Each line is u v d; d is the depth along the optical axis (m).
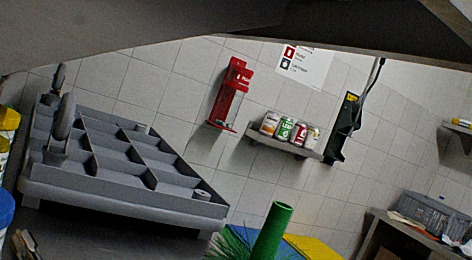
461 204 2.436
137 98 1.579
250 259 0.568
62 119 0.704
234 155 1.861
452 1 0.084
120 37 0.165
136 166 0.944
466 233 2.326
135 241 0.751
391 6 0.175
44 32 0.150
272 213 0.556
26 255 0.505
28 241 0.532
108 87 1.512
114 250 0.682
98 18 0.158
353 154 2.219
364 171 2.300
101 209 0.737
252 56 1.764
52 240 0.621
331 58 1.964
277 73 1.847
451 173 2.560
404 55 0.153
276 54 1.817
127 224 0.813
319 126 2.048
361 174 2.294
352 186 2.286
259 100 1.842
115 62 1.499
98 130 1.263
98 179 0.724
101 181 0.727
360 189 2.326
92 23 0.158
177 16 0.174
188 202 0.826
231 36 0.305
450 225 2.086
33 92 1.382
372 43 0.180
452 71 2.460
